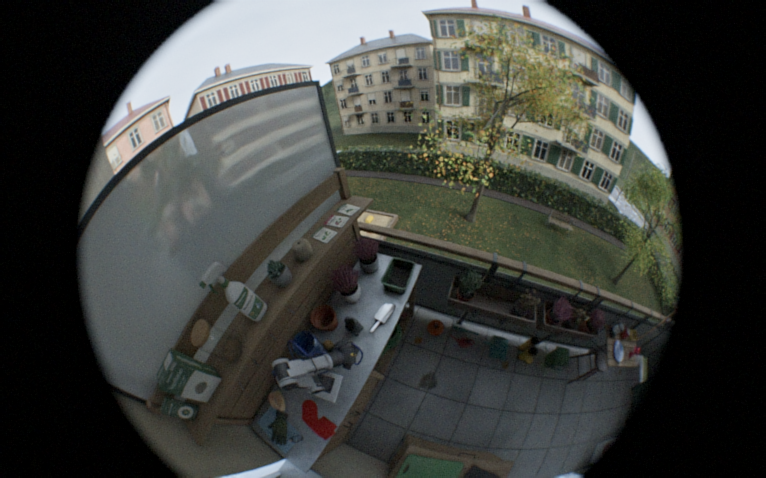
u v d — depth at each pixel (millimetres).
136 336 154
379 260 1270
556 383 916
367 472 599
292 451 460
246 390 560
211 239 443
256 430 514
